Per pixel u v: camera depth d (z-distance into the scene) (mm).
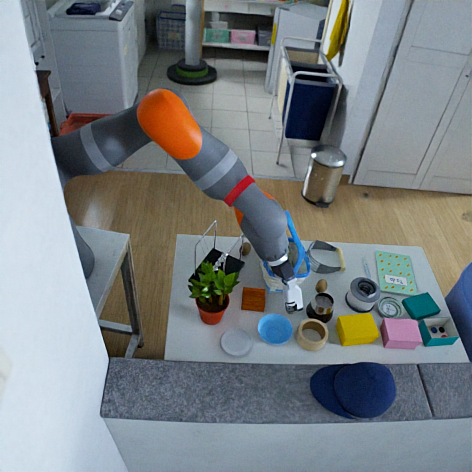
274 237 1123
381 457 1372
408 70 2451
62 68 3031
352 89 2663
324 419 1044
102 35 2860
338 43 2887
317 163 2691
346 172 3057
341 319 1282
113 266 1386
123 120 1056
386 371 1061
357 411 1036
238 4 4148
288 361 1226
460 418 1077
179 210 2759
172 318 1303
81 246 1308
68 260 743
